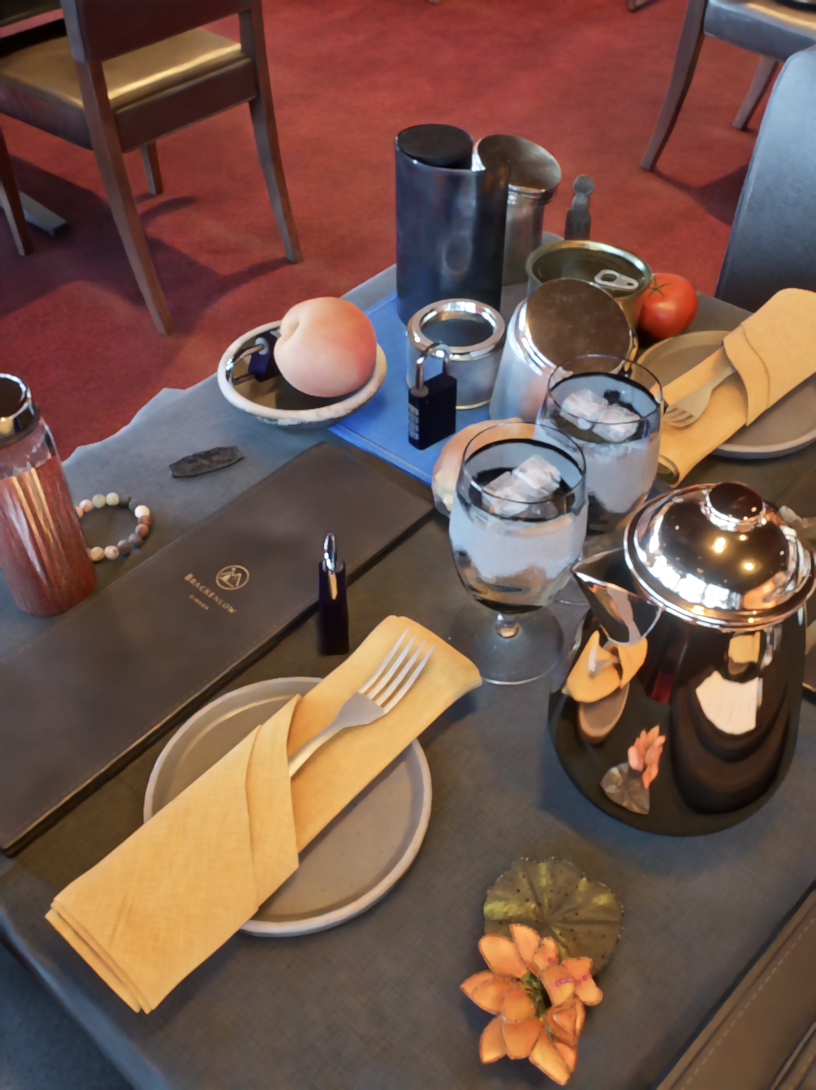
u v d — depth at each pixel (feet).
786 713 1.717
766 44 7.765
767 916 1.845
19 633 2.307
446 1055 1.681
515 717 2.147
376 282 3.336
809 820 1.978
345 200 8.858
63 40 7.212
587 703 1.793
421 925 1.834
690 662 1.605
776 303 3.010
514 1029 1.627
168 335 7.417
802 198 3.368
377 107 10.207
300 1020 1.720
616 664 1.702
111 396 6.932
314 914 1.799
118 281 7.949
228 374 2.650
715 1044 1.604
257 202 8.836
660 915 1.847
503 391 2.656
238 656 2.208
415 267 2.944
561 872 1.857
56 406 6.857
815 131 3.259
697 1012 1.728
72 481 2.661
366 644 2.154
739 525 1.536
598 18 11.937
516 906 1.806
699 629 1.573
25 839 1.934
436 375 2.674
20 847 1.927
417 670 2.060
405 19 11.924
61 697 2.133
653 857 1.925
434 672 2.082
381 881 1.826
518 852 1.933
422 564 2.455
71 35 6.110
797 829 1.965
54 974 1.832
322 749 1.979
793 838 1.952
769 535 1.562
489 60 11.053
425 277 2.943
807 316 2.948
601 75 10.762
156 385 7.017
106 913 1.696
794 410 2.804
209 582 2.358
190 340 7.391
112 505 2.586
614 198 8.876
